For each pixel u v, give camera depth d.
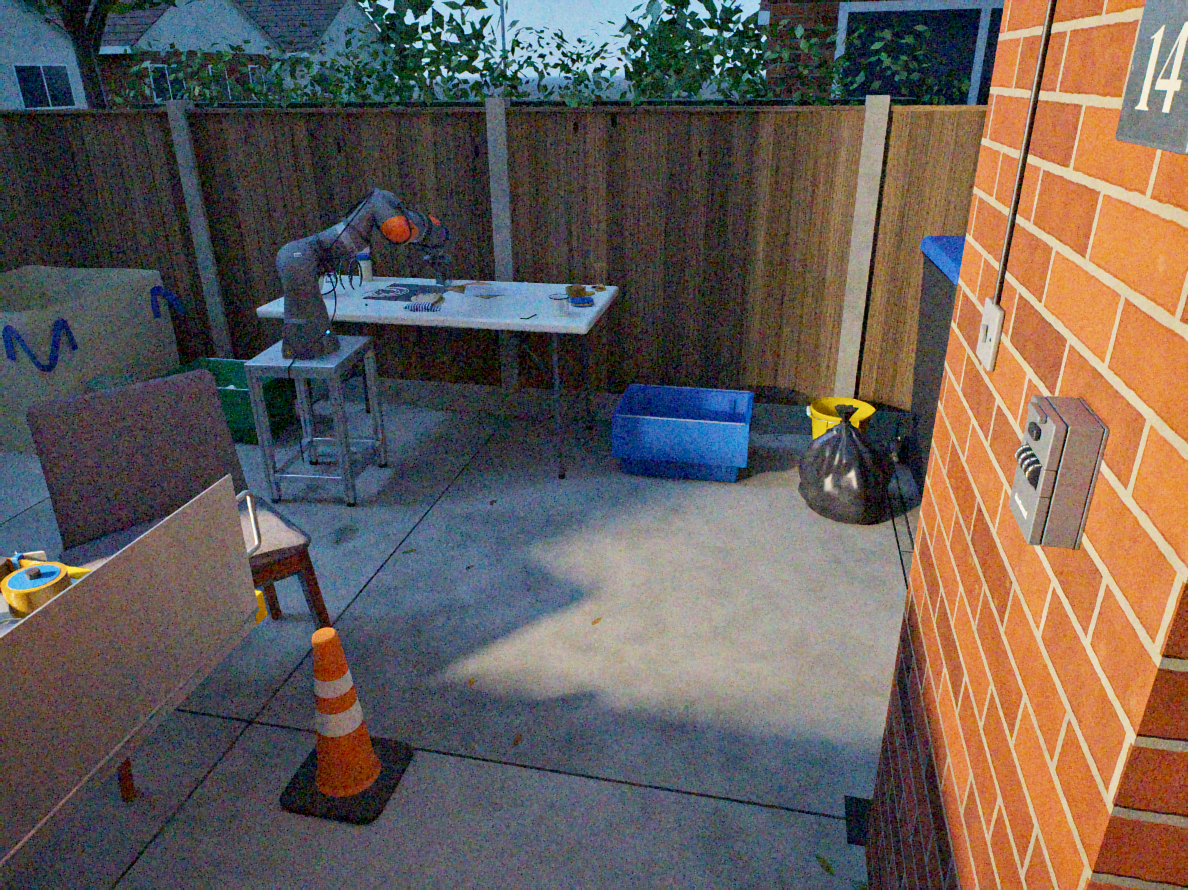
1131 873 0.707
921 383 3.594
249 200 4.405
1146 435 0.679
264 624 2.827
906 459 3.898
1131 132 0.725
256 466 3.976
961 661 1.217
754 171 3.806
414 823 2.068
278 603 2.834
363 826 2.061
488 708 2.440
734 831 2.035
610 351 4.302
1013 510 0.865
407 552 3.242
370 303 3.806
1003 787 0.976
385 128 4.097
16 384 3.950
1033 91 1.053
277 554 2.209
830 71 5.399
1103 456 0.762
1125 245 0.751
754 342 4.117
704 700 2.460
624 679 2.549
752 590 2.978
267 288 4.592
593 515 3.496
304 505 3.609
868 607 2.875
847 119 3.639
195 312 4.753
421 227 3.555
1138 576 0.673
